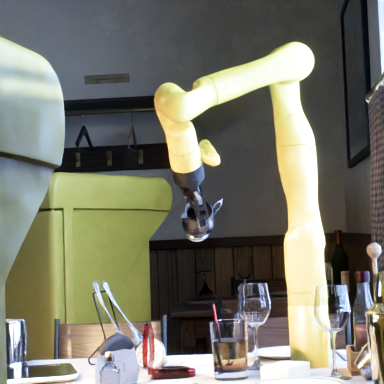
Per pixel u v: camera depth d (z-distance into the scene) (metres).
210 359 2.585
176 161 2.361
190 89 5.777
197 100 2.280
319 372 2.274
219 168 5.748
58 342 3.089
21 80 1.139
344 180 5.676
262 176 5.727
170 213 5.759
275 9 5.758
